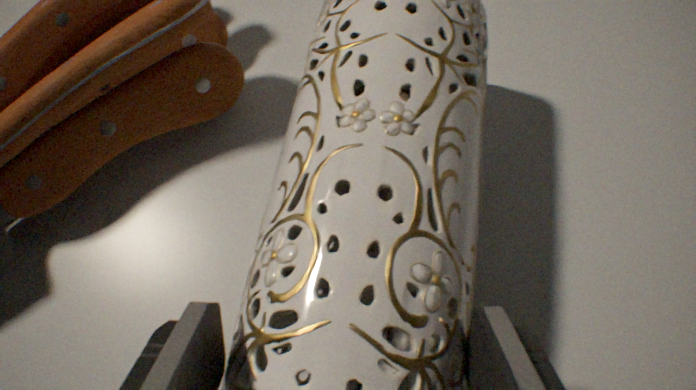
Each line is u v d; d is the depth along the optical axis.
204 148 0.205
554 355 0.155
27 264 0.190
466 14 0.152
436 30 0.141
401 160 0.121
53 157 0.178
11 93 0.181
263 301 0.115
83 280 0.184
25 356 0.171
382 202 0.116
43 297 0.182
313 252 0.113
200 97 0.194
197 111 0.196
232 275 0.180
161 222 0.192
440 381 0.106
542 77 0.205
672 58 0.204
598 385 0.148
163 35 0.166
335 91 0.134
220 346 0.117
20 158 0.174
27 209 0.180
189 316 0.107
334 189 0.119
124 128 0.186
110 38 0.165
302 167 0.128
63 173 0.182
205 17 0.175
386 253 0.111
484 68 0.155
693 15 0.216
